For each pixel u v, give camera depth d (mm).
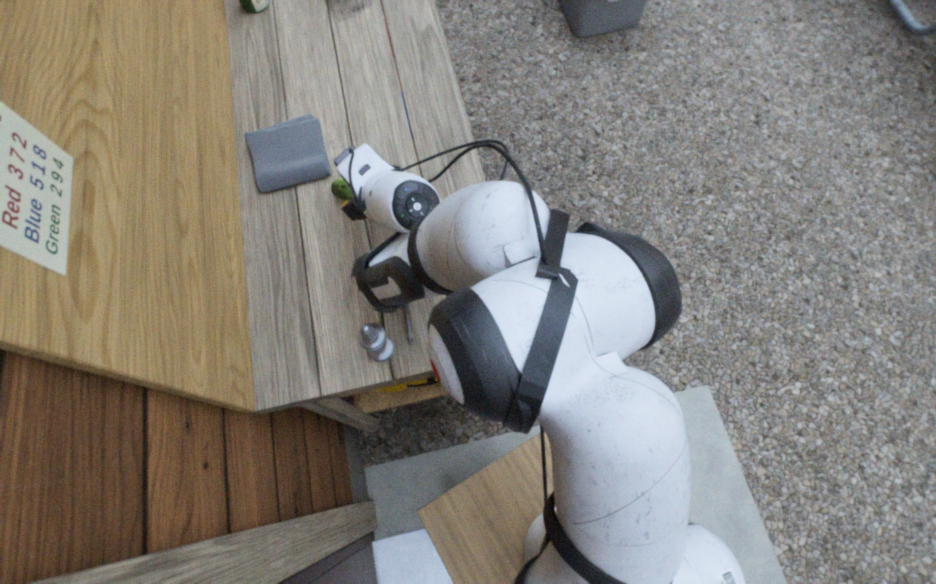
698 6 2354
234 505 734
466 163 1004
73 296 472
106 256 534
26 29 489
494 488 853
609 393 342
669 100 2158
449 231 438
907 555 1530
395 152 1015
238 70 1095
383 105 1058
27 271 425
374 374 853
